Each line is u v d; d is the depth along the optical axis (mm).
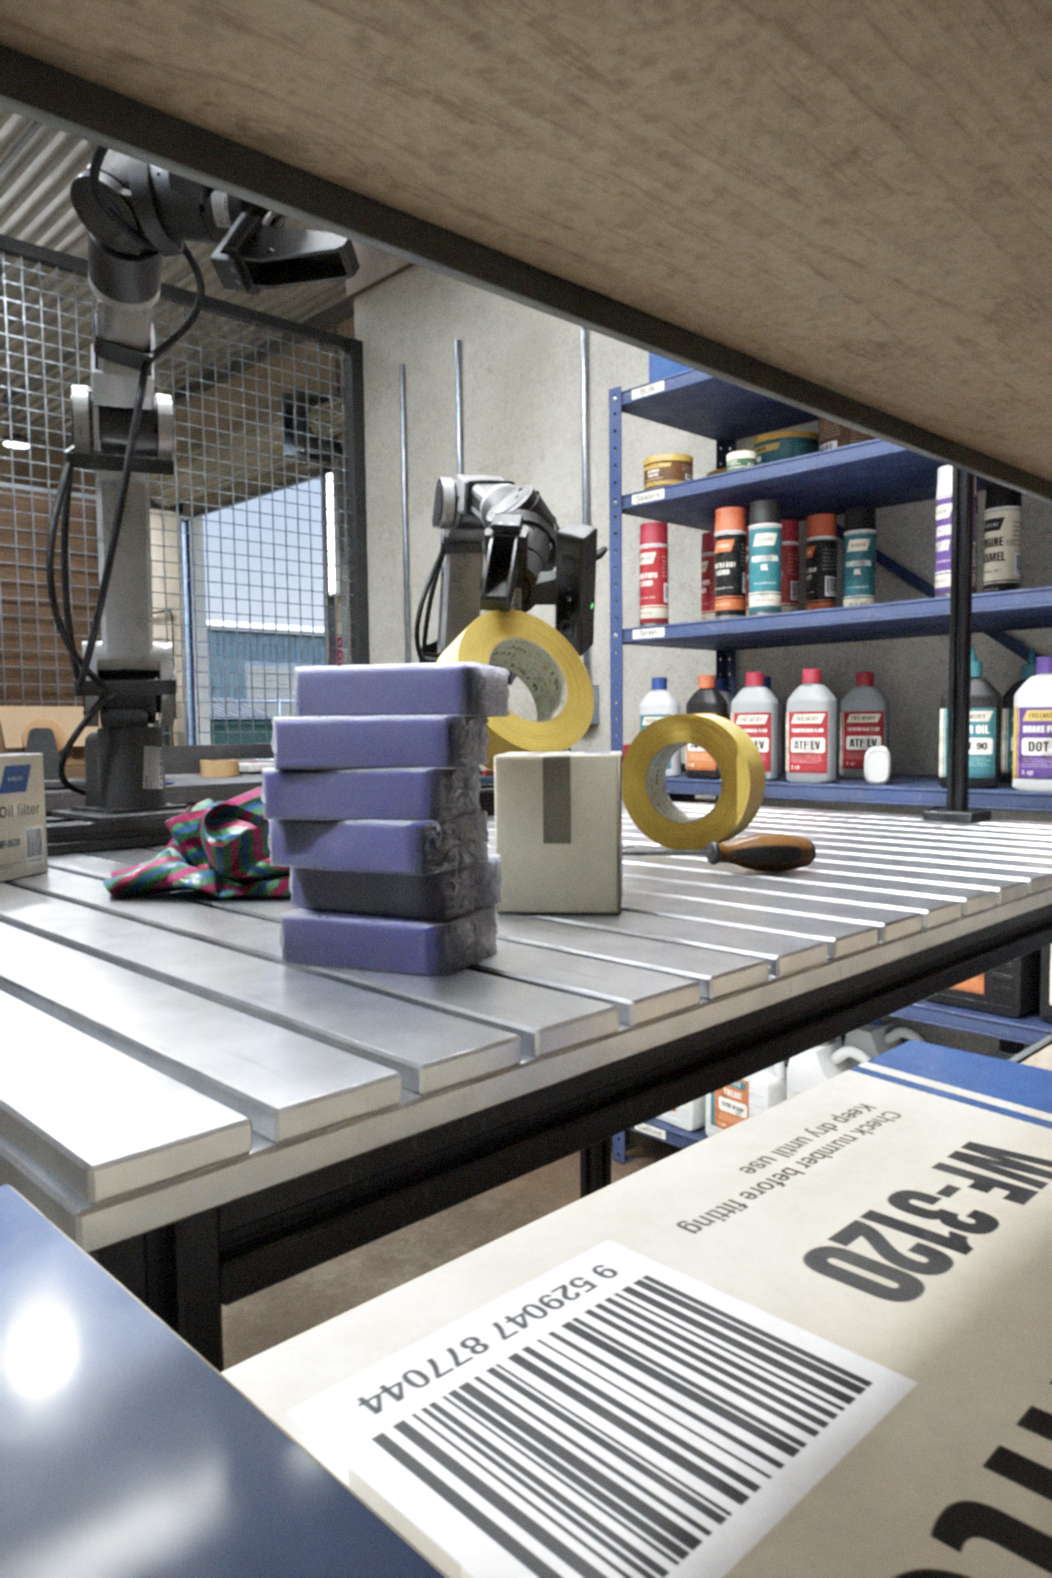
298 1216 368
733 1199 290
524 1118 436
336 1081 365
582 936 609
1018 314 319
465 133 218
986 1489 180
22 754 878
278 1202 352
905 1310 234
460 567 1357
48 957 570
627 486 2925
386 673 523
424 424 3554
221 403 11905
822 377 376
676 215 254
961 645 1260
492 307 3279
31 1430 116
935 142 223
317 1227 364
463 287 3371
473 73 198
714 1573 163
